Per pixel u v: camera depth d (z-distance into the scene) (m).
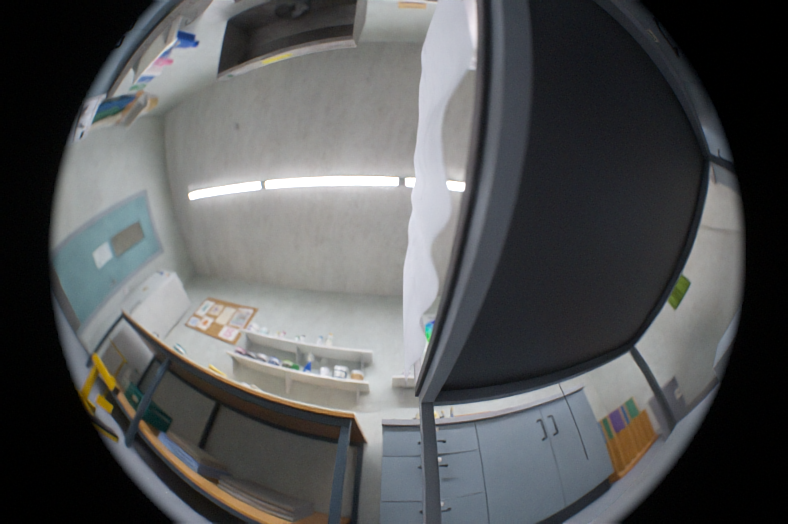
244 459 0.689
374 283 2.497
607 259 0.285
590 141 0.186
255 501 0.279
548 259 0.287
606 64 0.108
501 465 0.564
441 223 0.313
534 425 0.723
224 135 1.559
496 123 0.174
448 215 0.295
